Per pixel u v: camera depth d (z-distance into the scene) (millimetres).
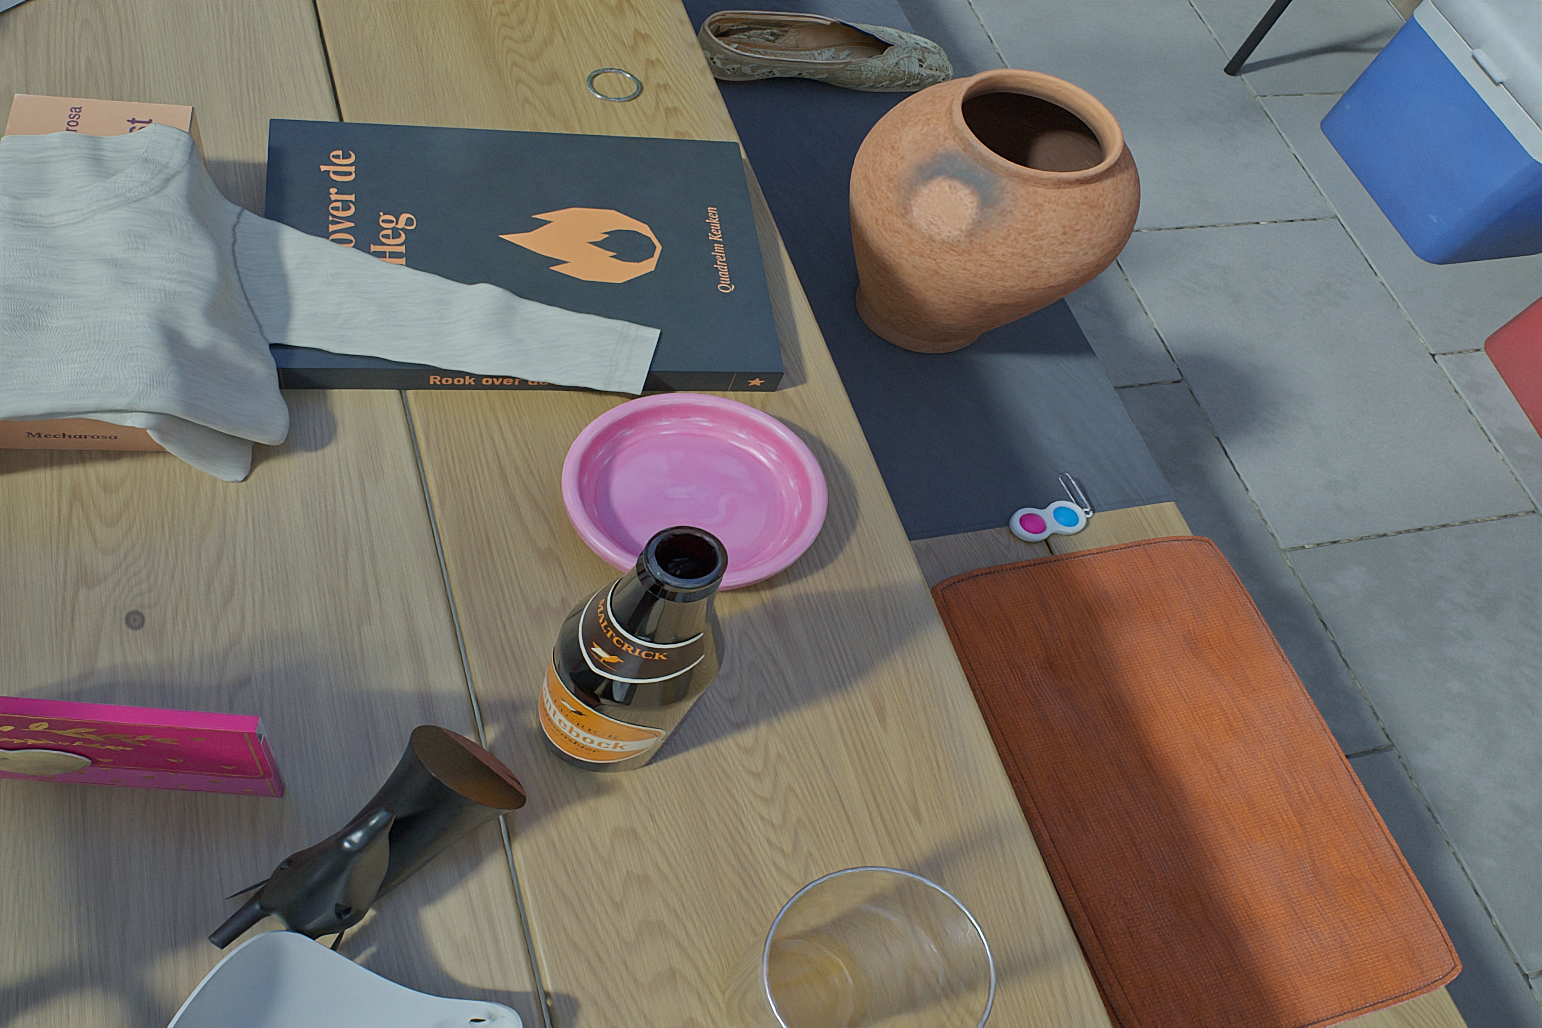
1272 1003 863
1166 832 916
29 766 509
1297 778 953
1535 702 1640
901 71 1294
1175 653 995
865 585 670
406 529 637
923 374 1132
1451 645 1662
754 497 675
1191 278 1926
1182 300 1898
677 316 712
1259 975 871
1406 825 1512
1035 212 932
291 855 510
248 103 762
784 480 681
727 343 709
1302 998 869
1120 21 2226
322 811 559
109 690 569
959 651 958
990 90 984
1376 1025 903
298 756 570
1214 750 955
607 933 556
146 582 598
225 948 524
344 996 502
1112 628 992
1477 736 1596
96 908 523
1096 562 1021
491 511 651
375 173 724
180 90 757
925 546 1039
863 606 664
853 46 1331
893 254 988
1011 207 930
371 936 537
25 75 741
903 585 675
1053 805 908
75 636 579
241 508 626
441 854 559
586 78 827
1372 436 1828
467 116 790
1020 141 1088
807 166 1239
